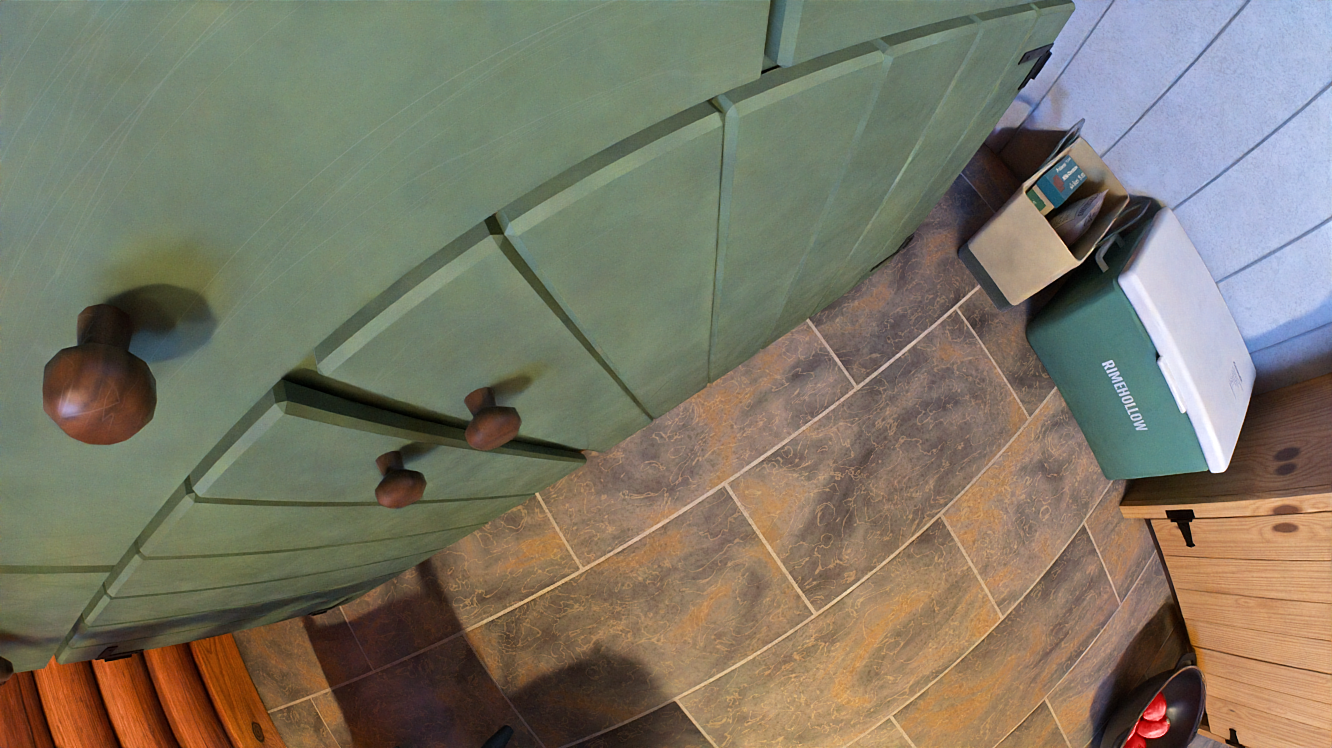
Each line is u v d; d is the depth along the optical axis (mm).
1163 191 567
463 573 712
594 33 101
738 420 796
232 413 113
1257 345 440
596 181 161
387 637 660
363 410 198
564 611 695
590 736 615
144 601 127
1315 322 283
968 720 586
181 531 126
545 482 620
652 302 291
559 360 280
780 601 697
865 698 627
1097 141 672
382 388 177
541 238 168
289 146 70
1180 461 495
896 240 625
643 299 278
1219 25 269
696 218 229
